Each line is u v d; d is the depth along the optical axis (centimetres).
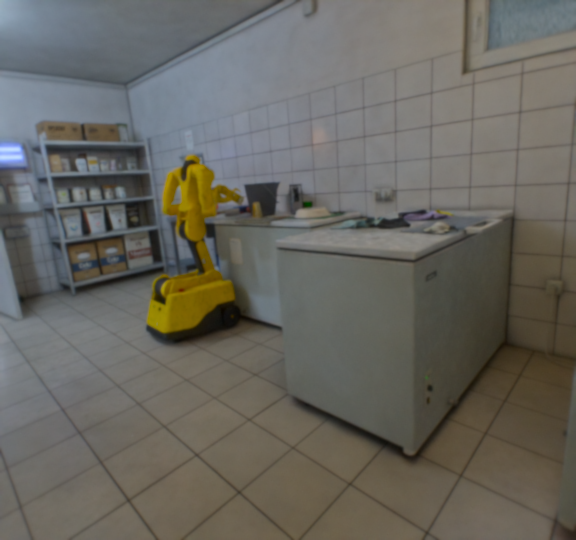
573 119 192.3
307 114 305.3
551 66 193.6
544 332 222.3
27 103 419.9
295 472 146.9
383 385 147.6
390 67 251.4
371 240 151.9
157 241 529.7
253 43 329.4
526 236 218.0
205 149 408.2
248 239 287.3
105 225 480.3
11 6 269.9
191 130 418.0
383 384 147.5
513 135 211.7
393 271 133.7
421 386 143.3
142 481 148.1
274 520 126.9
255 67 333.8
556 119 197.0
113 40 349.5
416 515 124.8
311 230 244.4
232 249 303.7
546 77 196.0
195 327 276.2
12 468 160.2
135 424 184.8
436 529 119.4
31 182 430.2
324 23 277.9
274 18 308.1
